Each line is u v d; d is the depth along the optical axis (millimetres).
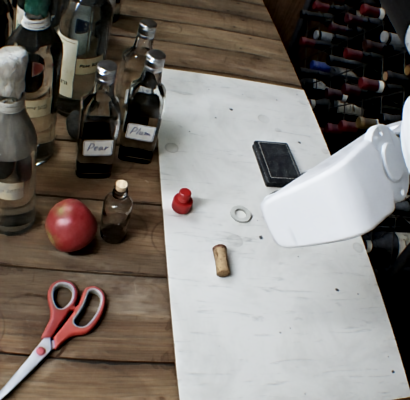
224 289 708
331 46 1542
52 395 549
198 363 622
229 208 813
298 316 707
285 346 668
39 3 599
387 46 1218
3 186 609
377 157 359
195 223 775
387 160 381
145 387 589
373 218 339
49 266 667
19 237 684
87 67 800
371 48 1211
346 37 1506
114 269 692
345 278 775
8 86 523
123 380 587
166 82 1001
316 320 709
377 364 680
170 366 616
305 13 1586
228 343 652
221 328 665
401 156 405
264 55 1188
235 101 1014
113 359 603
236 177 865
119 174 812
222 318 675
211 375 615
